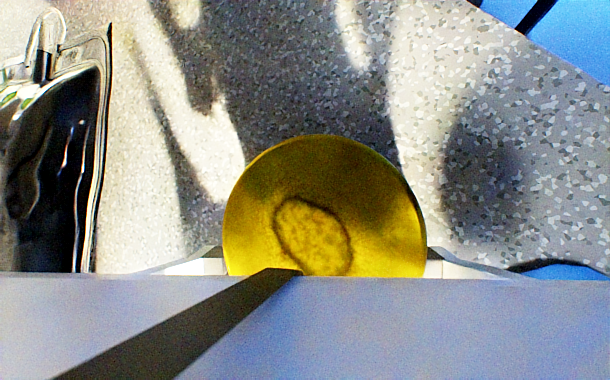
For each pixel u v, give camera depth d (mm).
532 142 108
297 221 87
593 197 101
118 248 182
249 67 156
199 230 160
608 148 100
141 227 176
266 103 151
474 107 116
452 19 121
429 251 94
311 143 87
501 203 110
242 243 93
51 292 53
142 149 180
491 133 113
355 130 133
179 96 172
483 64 116
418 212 75
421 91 124
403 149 124
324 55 141
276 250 89
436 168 119
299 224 86
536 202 106
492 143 113
